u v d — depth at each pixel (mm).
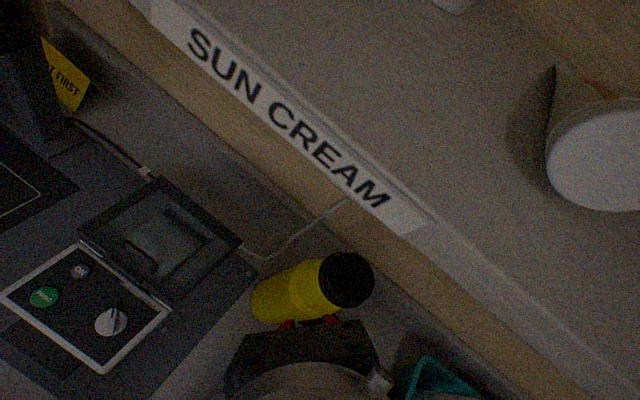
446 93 126
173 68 469
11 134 444
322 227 537
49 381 357
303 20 103
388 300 572
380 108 102
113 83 543
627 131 97
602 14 214
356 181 96
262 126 457
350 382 123
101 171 477
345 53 106
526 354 508
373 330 575
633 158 99
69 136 470
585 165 106
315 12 109
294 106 89
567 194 112
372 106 101
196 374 427
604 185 106
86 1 466
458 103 127
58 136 459
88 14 483
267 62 87
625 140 98
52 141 457
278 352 163
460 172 107
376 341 568
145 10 95
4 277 378
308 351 160
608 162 102
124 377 388
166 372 408
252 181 531
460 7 162
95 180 468
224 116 484
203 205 532
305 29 102
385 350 568
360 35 116
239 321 480
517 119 146
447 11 162
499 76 159
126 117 537
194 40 90
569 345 101
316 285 328
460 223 95
